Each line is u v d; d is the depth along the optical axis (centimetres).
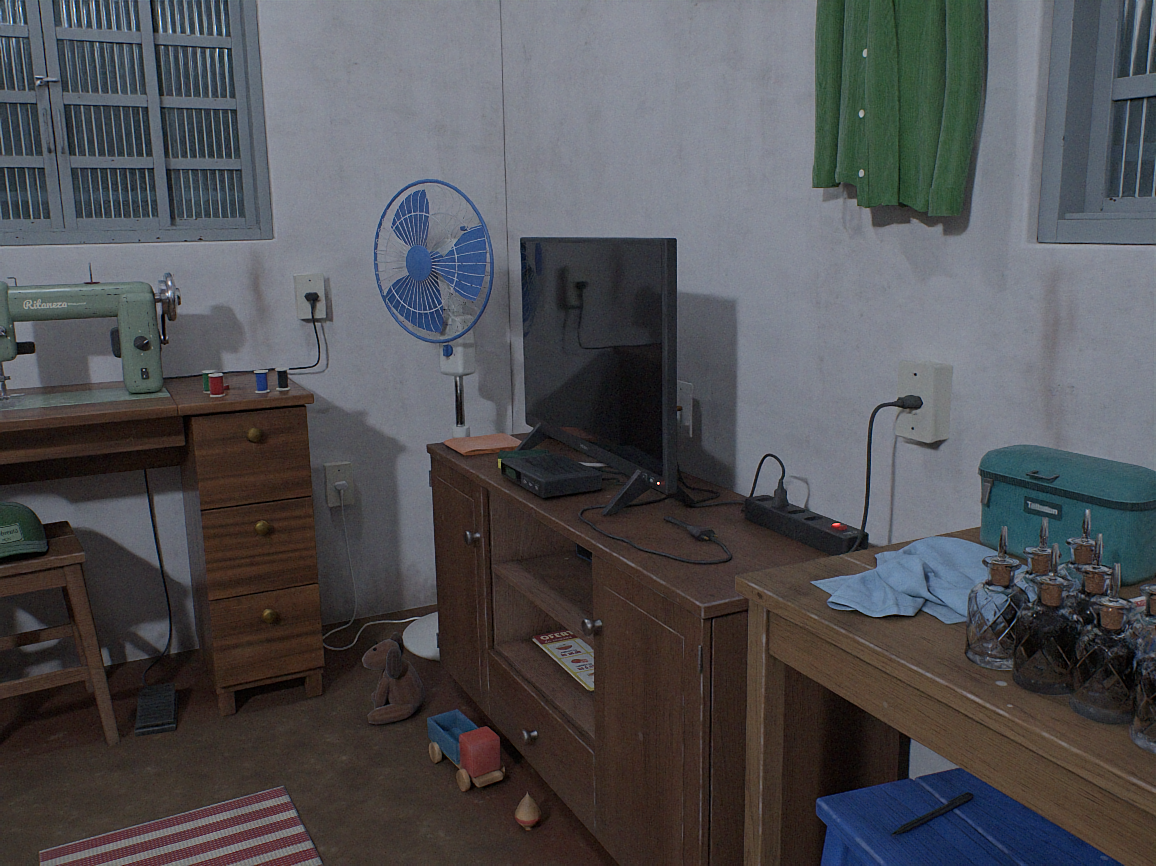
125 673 268.2
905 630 106.7
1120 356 130.7
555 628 230.5
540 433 232.5
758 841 127.4
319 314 278.6
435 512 247.4
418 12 280.5
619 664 167.0
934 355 158.8
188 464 246.0
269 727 238.3
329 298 283.0
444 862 187.1
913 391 158.1
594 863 186.1
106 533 267.6
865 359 172.6
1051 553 91.7
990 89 144.3
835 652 111.1
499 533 220.1
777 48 184.7
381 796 208.9
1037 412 142.9
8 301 222.8
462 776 209.1
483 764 208.9
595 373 200.2
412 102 284.0
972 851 114.0
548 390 225.6
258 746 229.7
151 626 276.7
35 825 200.7
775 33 184.7
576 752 186.8
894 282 164.8
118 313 233.2
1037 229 142.6
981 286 149.3
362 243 284.5
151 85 258.2
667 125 219.8
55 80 247.5
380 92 279.6
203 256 266.6
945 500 159.9
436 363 300.1
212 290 269.0
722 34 198.9
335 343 285.9
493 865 186.0
